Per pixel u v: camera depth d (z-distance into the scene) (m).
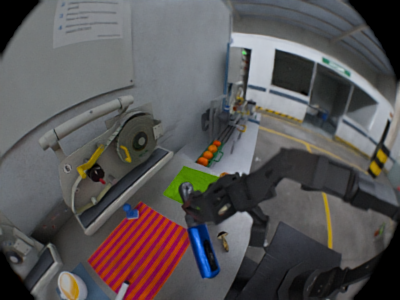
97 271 0.186
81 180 0.292
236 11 3.683
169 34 0.488
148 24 0.359
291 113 3.400
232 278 0.218
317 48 3.167
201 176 0.530
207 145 0.952
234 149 0.932
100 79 0.317
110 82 0.357
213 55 0.992
